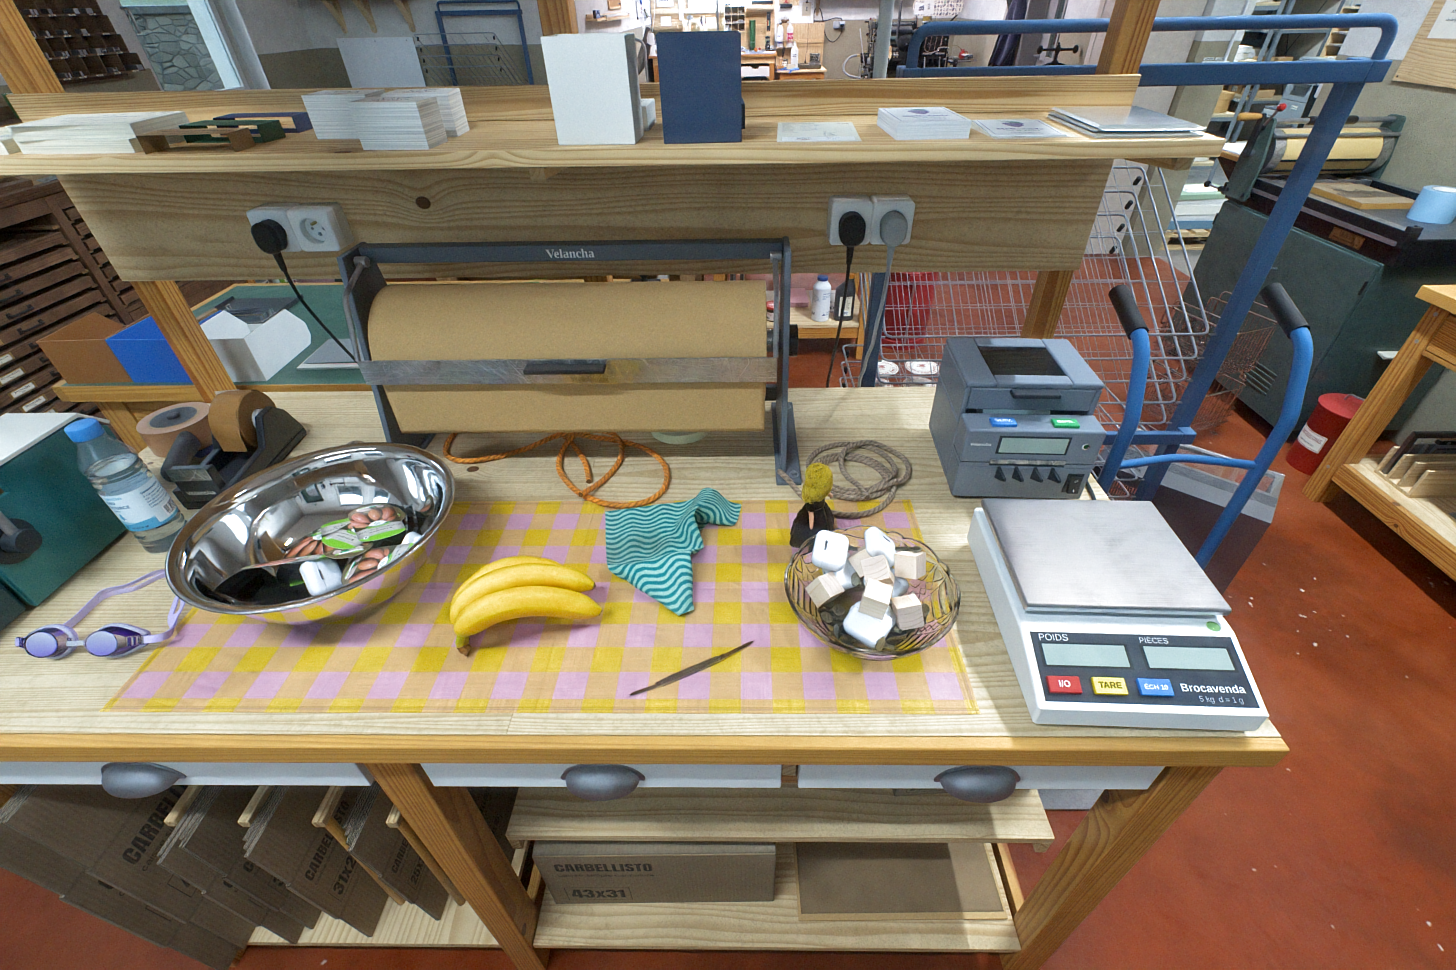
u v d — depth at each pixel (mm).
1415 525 2000
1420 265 2159
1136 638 703
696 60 724
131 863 1001
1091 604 711
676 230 1047
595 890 1182
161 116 822
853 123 879
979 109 934
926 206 1019
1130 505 846
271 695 736
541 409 993
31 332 2439
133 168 780
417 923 1204
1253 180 2707
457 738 690
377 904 1210
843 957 1266
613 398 980
